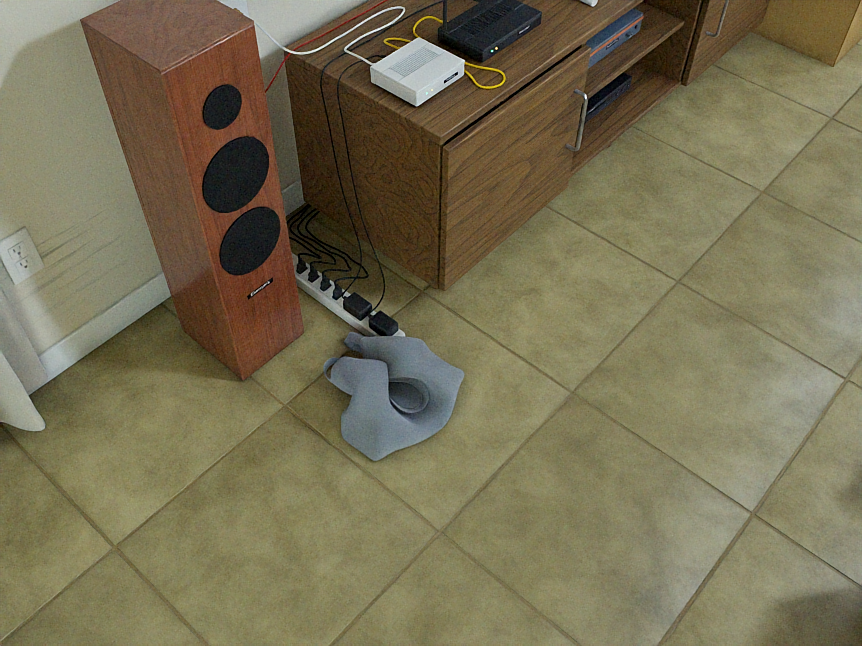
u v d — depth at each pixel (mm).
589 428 1866
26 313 1788
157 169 1542
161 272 2034
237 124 1491
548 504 1748
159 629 1575
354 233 2135
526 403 1906
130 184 1823
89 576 1638
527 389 1930
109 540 1688
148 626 1578
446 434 1853
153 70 1318
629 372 1963
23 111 1538
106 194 1787
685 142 2497
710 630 1584
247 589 1626
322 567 1657
